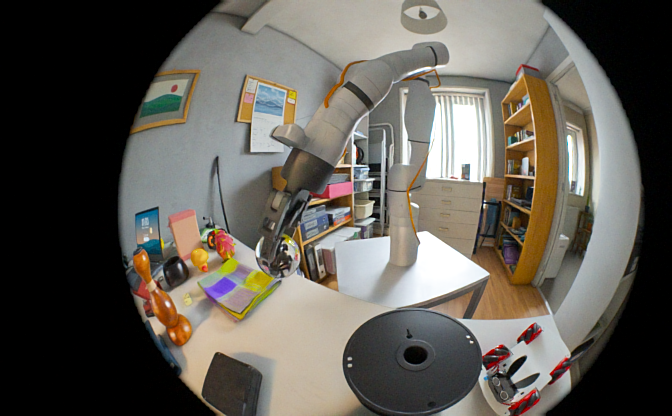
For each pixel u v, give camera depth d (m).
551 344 0.081
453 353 0.117
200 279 0.233
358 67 0.190
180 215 0.267
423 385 0.085
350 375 0.098
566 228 1.342
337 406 0.085
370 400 0.071
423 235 0.785
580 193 1.169
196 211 0.538
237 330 0.157
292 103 1.117
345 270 0.497
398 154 2.195
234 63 0.462
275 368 0.120
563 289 0.775
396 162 2.232
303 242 1.153
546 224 0.933
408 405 0.064
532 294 0.926
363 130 1.966
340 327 0.230
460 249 1.708
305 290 0.317
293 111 1.157
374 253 0.614
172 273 0.145
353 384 0.088
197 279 0.227
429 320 0.172
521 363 0.059
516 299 0.946
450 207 1.658
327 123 0.196
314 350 0.174
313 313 0.254
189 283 0.194
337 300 0.298
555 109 0.633
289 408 0.061
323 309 0.269
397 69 0.233
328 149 0.204
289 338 0.185
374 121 2.198
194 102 0.334
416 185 0.477
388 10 0.598
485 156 1.974
